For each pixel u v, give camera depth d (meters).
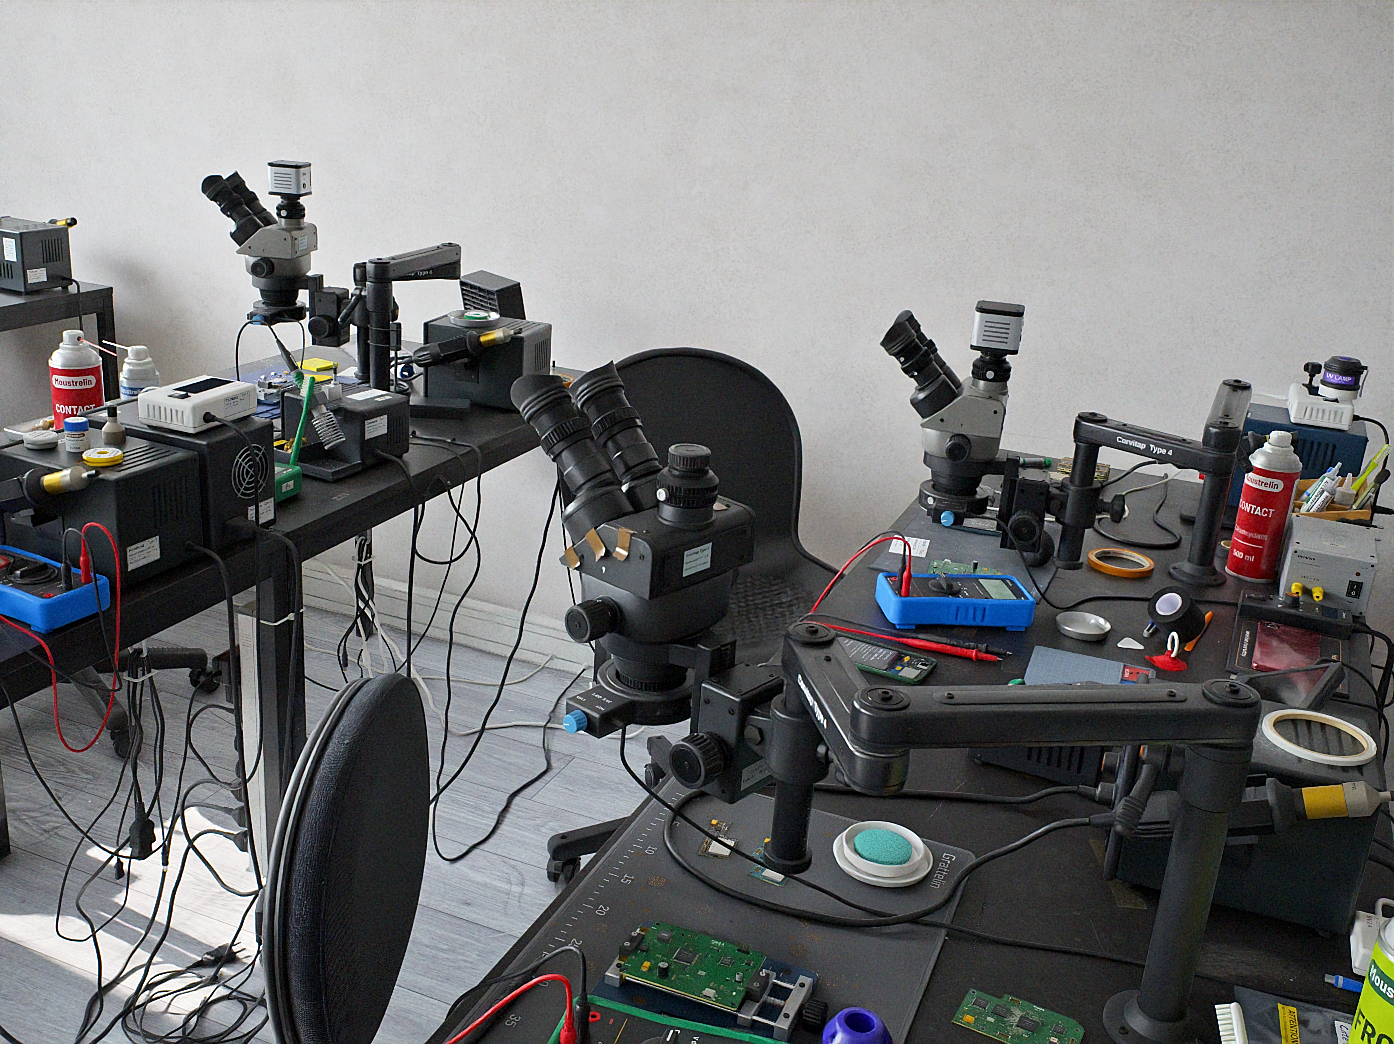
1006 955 1.123
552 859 2.370
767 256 2.784
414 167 3.043
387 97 3.020
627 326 2.950
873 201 2.669
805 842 1.131
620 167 2.853
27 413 3.721
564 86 2.851
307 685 3.062
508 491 3.188
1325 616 1.801
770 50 2.664
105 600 1.607
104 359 3.424
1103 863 1.262
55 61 3.347
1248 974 1.122
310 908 0.959
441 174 3.021
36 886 2.314
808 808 1.118
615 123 2.830
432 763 2.782
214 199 2.425
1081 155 2.499
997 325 1.762
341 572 3.414
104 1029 2.008
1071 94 2.476
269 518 1.886
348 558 3.430
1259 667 1.674
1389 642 1.794
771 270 2.789
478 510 2.354
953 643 1.688
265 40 3.099
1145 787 0.975
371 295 2.339
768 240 2.774
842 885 1.195
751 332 2.844
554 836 2.384
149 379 2.101
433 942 2.248
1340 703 1.620
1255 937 1.170
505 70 2.892
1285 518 1.955
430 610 3.318
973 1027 1.036
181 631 3.277
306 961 0.957
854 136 2.648
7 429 2.206
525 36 2.853
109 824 2.500
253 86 3.146
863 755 0.907
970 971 1.100
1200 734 0.936
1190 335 2.513
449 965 2.196
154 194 3.344
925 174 2.616
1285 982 1.115
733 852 1.231
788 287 2.785
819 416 2.838
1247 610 1.832
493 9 2.864
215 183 2.414
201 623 3.326
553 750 2.866
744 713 1.111
